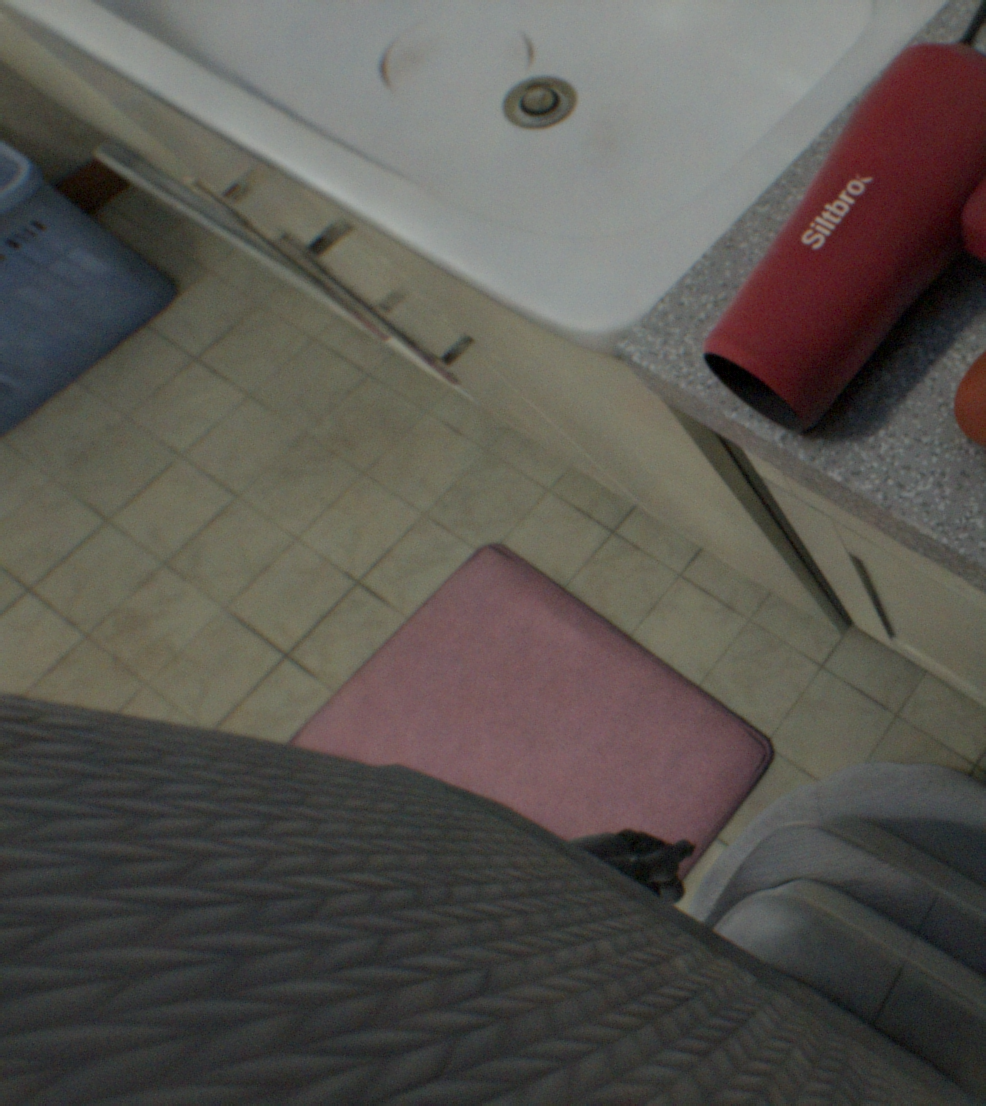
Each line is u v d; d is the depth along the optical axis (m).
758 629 1.119
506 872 0.151
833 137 0.389
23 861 0.083
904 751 1.063
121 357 1.257
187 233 1.349
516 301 0.378
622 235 0.390
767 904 0.469
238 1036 0.077
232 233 1.306
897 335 0.347
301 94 0.600
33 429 1.207
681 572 1.147
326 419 1.225
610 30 0.631
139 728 0.125
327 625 1.107
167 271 1.319
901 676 1.100
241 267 1.325
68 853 0.087
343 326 1.288
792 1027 0.160
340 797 0.140
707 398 0.334
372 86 0.609
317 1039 0.081
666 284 0.379
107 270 1.193
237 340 1.273
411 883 0.120
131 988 0.076
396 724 1.049
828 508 0.495
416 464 1.200
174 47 0.579
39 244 1.109
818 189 0.292
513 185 0.576
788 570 0.745
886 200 0.289
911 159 0.290
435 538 1.158
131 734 0.120
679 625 1.119
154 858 0.093
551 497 1.186
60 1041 0.069
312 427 1.219
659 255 0.385
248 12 0.614
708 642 1.111
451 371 0.614
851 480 0.321
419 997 0.094
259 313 1.293
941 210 0.303
